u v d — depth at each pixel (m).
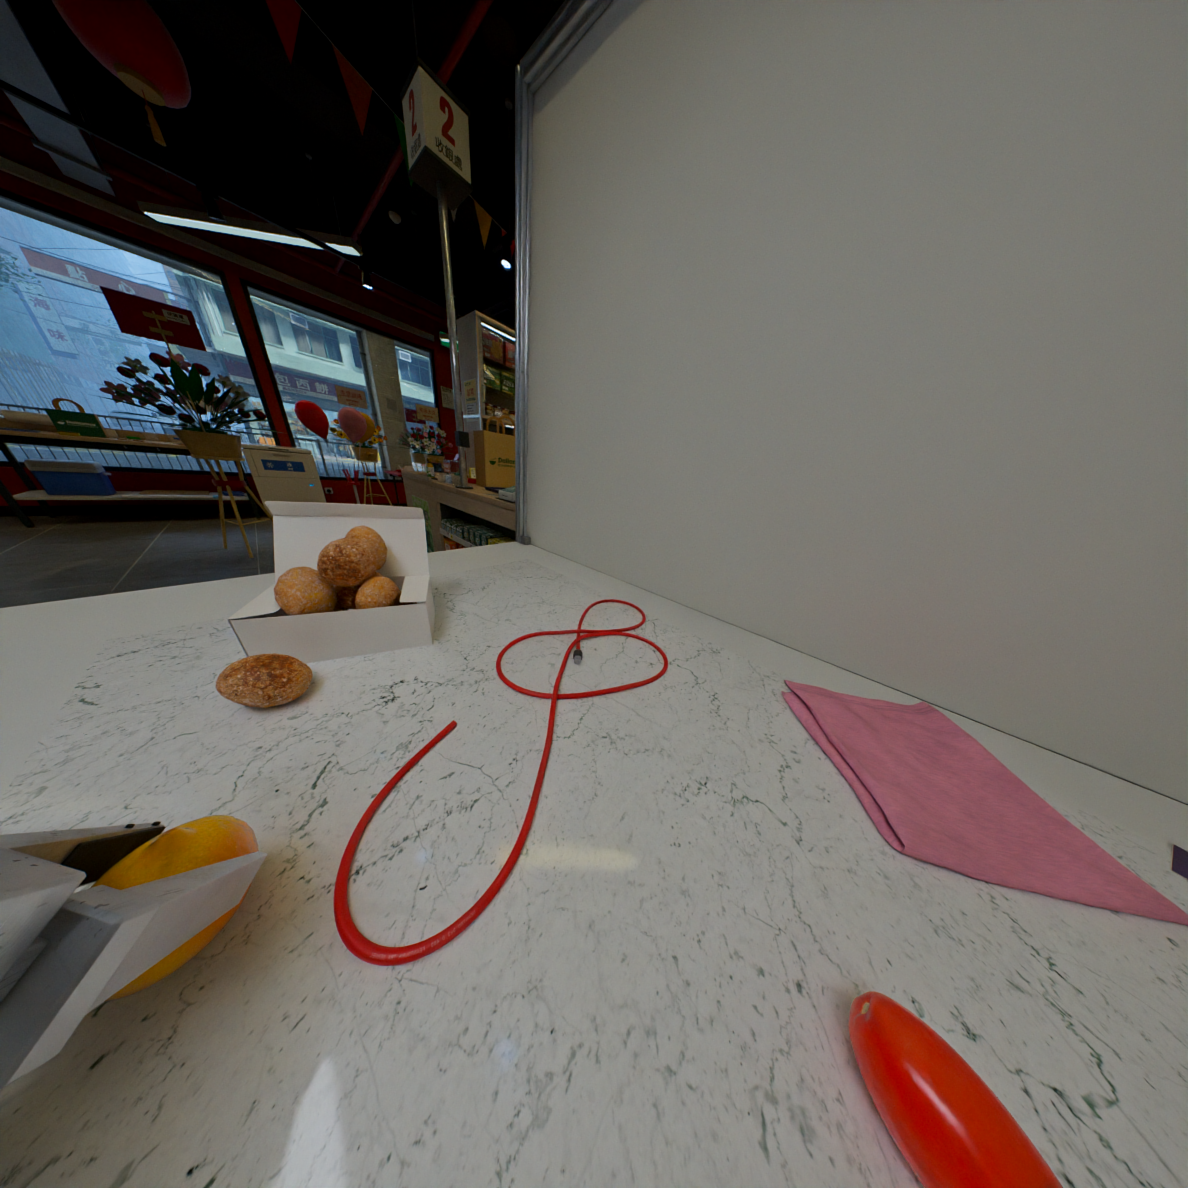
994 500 0.342
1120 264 0.264
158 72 1.180
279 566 0.393
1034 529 0.328
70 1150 0.107
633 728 0.320
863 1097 0.135
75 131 1.811
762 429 0.477
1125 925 0.205
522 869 0.198
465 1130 0.119
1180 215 0.244
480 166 2.194
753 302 0.445
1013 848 0.240
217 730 0.265
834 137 0.355
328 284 3.469
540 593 0.630
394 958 0.154
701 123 0.434
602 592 0.678
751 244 0.430
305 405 2.400
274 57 1.498
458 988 0.151
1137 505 0.286
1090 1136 0.132
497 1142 0.117
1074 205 0.271
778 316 0.430
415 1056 0.132
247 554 2.386
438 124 0.896
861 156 0.345
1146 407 0.272
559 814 0.232
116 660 0.327
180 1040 0.129
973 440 0.341
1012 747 0.358
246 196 2.784
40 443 2.305
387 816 0.218
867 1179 0.119
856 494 0.420
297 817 0.211
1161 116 0.240
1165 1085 0.147
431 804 0.229
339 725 0.283
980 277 0.312
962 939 0.190
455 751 0.272
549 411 0.794
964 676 0.393
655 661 0.442
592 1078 0.132
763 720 0.353
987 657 0.375
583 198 0.583
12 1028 0.080
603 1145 0.119
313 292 3.377
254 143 2.262
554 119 0.583
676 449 0.582
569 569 0.806
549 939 0.170
